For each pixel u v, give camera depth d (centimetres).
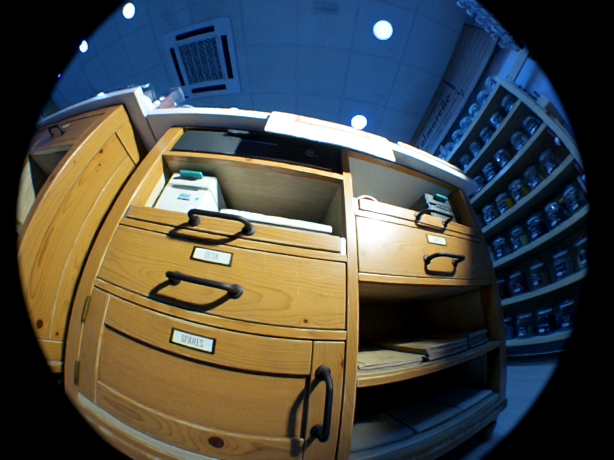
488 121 87.8
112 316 17.5
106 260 20.9
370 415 26.8
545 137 41.6
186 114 36.3
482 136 100.8
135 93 28.2
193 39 119.9
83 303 16.3
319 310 24.8
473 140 107.1
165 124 38.1
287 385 19.7
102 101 26.6
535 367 31.7
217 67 155.1
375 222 34.3
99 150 27.5
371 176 52.3
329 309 25.1
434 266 32.1
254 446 14.0
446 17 76.9
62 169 17.5
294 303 24.7
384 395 32.9
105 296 18.3
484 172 105.6
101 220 32.7
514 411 16.9
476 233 40.8
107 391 11.7
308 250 28.9
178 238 25.7
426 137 186.9
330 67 158.3
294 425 16.9
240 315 22.6
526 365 39.3
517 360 51.2
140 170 30.2
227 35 123.0
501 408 16.4
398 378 21.1
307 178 39.1
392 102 183.5
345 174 39.1
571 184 33.7
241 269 25.6
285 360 20.8
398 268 30.4
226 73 163.1
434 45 109.1
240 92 189.3
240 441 14.1
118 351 15.9
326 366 20.9
